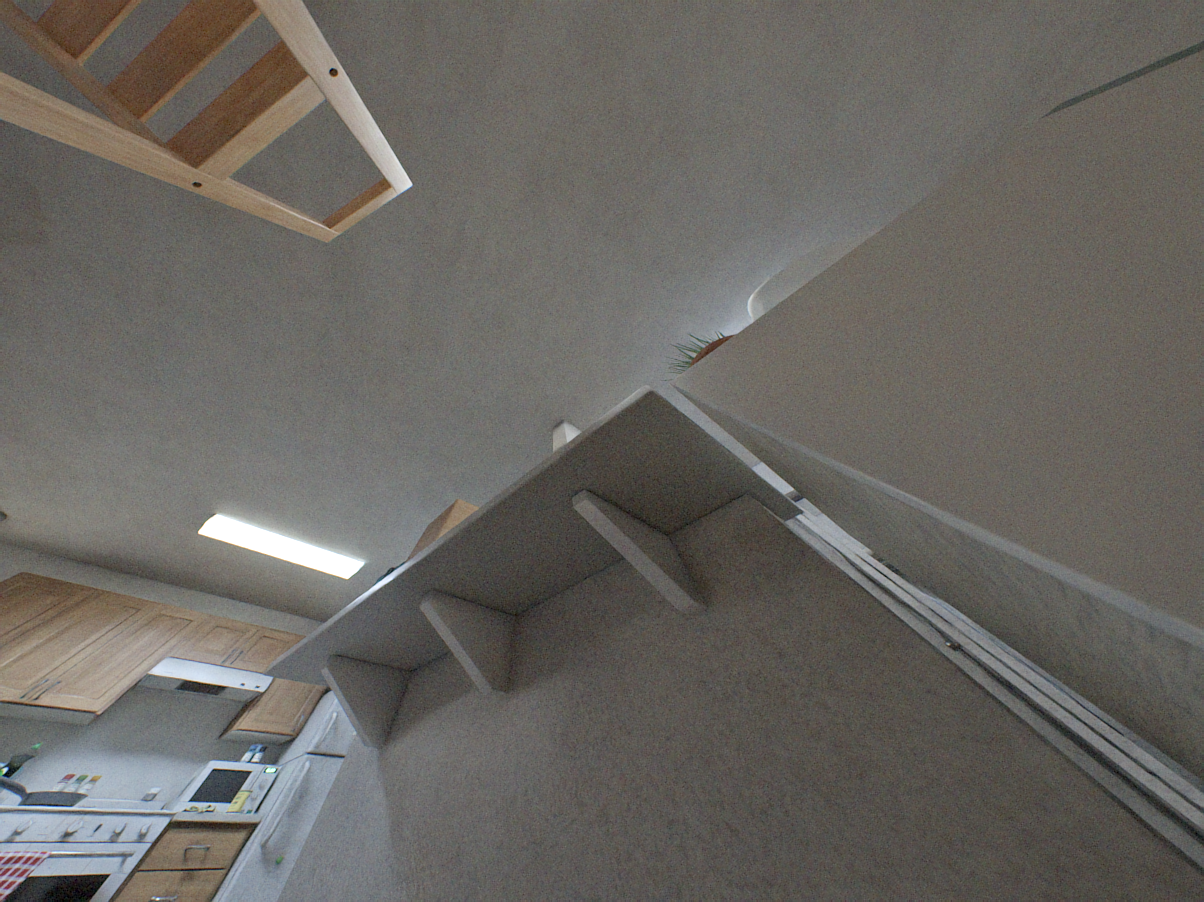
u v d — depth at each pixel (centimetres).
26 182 129.7
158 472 214.3
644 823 30.0
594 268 157.6
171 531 246.4
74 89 116.2
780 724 28.6
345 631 68.0
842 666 28.6
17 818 147.8
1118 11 117.9
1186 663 7.4
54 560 253.1
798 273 35.8
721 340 36.4
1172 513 7.0
